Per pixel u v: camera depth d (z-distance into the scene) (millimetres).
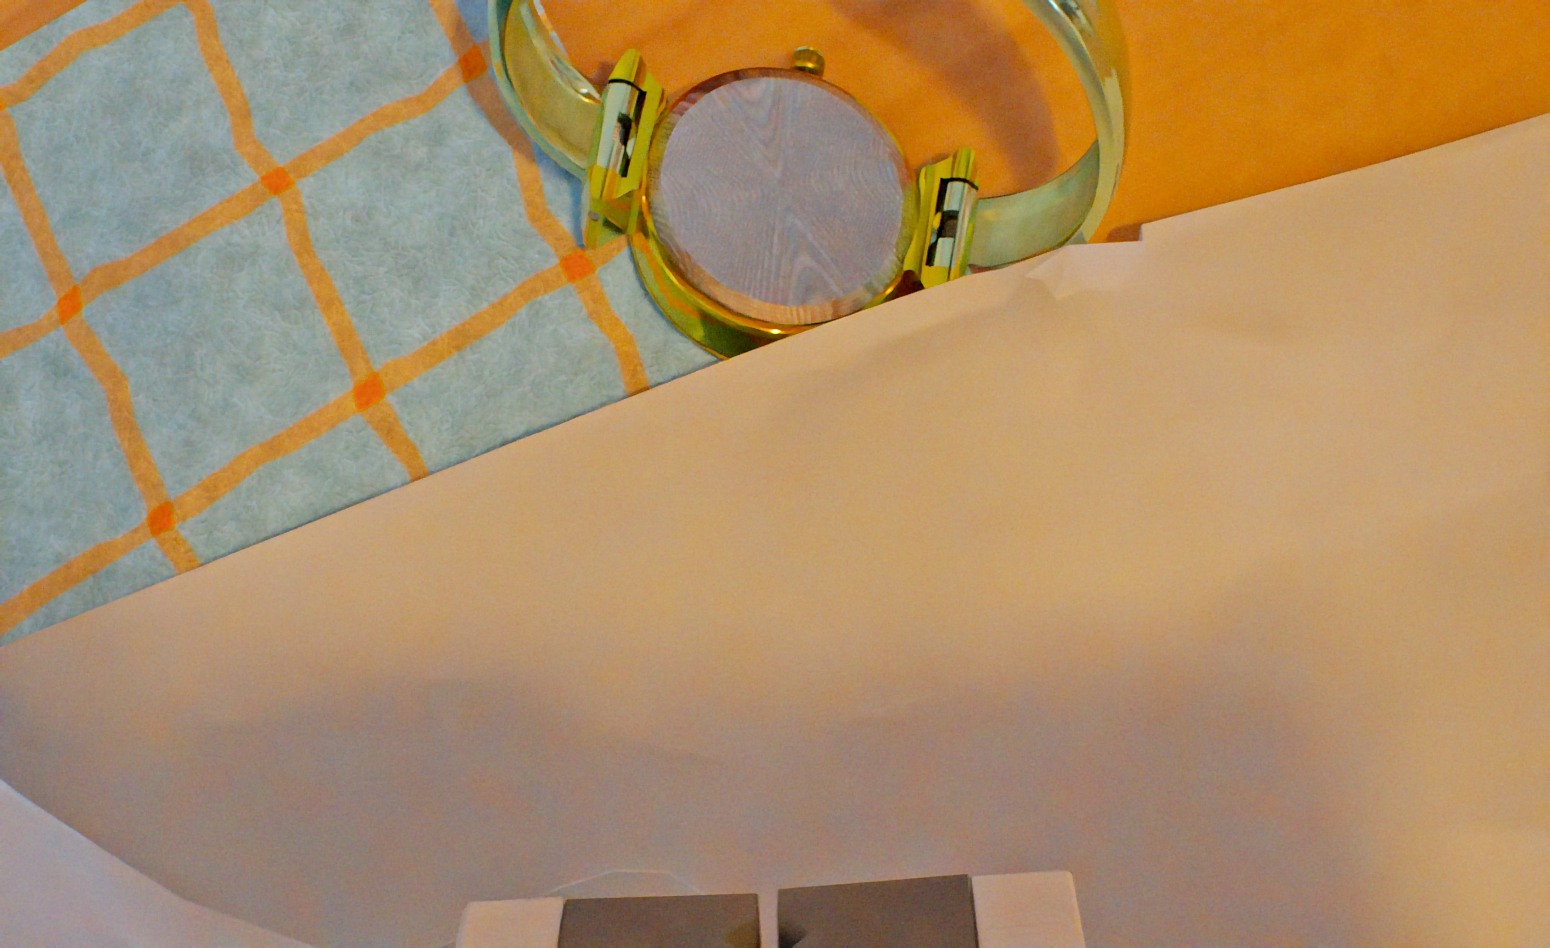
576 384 344
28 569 338
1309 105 360
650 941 151
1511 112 359
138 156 357
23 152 357
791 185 345
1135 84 361
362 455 342
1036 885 154
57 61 362
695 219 341
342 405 344
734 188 344
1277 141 358
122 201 355
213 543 338
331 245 352
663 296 342
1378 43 363
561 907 155
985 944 148
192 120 358
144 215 354
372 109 358
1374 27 363
